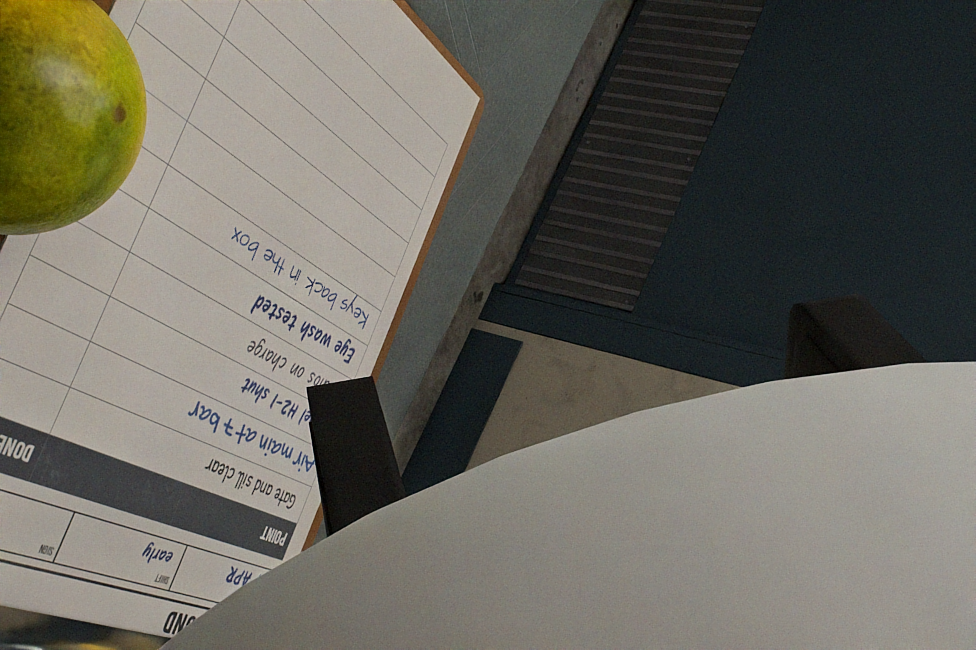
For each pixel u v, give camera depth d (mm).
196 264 466
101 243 426
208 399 487
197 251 464
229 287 483
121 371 446
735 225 2014
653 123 2166
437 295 615
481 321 2096
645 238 2065
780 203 2001
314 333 533
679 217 2061
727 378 1881
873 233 1916
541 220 2164
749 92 2121
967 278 1827
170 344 463
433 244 602
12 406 410
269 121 481
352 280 547
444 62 569
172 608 497
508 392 2014
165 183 444
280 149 490
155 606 488
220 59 453
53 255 410
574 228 2128
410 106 555
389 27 530
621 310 2022
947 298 1825
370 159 539
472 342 2079
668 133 2144
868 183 1958
